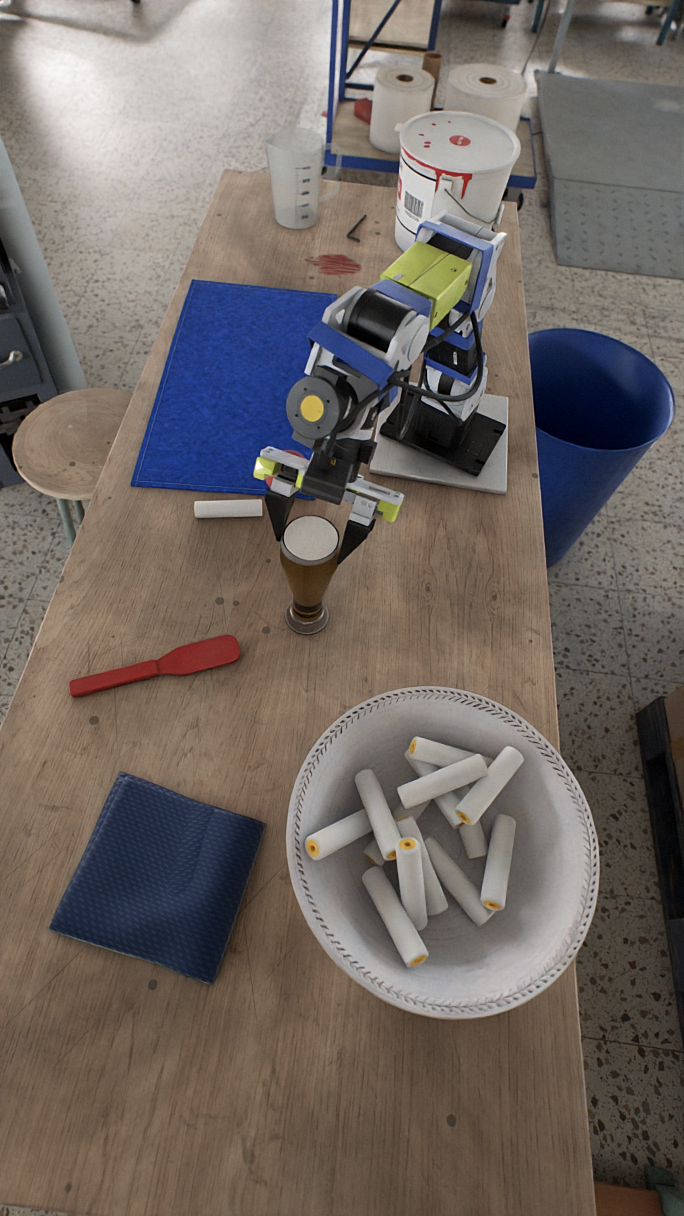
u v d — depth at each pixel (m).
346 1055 0.629
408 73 2.891
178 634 0.861
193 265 1.294
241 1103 0.606
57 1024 0.631
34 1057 0.617
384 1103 0.611
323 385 0.575
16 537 2.005
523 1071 0.629
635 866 1.585
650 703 1.719
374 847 0.692
